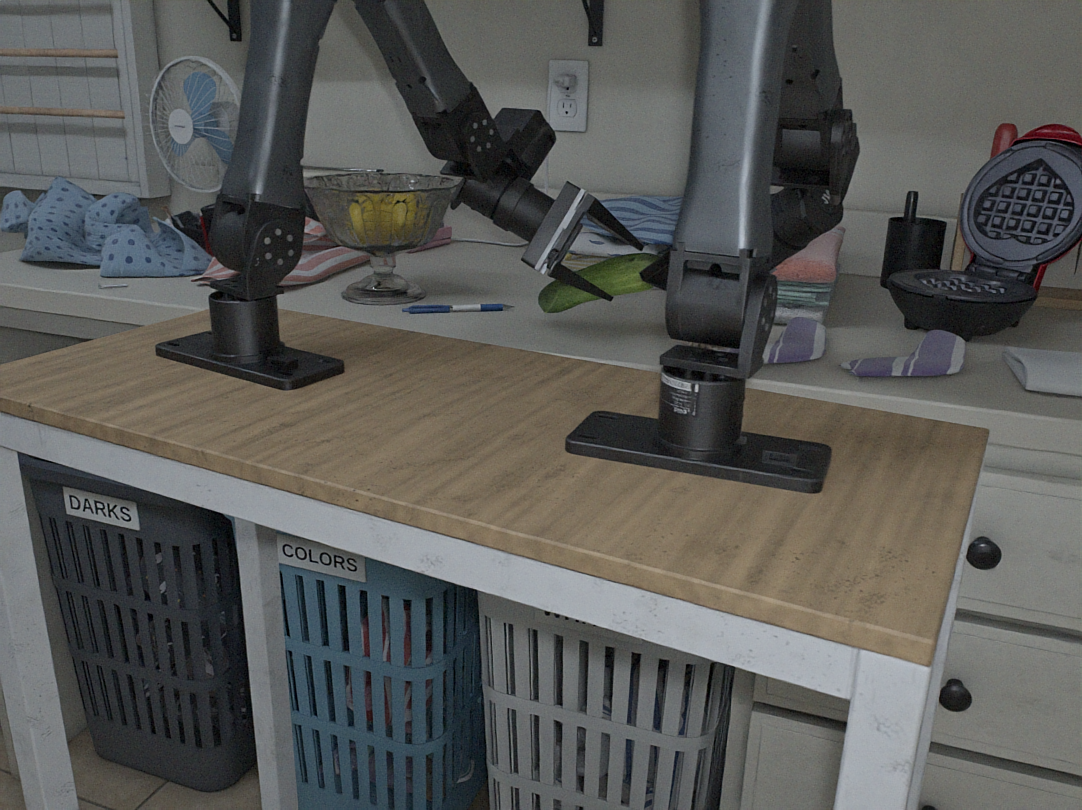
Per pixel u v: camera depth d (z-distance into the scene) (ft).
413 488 2.141
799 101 2.585
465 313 4.067
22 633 3.026
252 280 2.803
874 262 4.986
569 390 2.815
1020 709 3.241
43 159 6.795
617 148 5.352
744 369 2.190
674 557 1.865
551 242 3.471
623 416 2.518
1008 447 3.069
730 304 2.176
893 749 1.693
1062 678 3.158
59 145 6.706
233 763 5.557
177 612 5.080
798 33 2.420
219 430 2.448
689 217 2.188
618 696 4.229
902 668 1.643
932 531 1.995
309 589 4.679
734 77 2.087
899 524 2.023
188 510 4.858
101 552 5.140
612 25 5.161
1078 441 2.979
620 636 4.104
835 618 1.676
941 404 3.097
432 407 2.649
